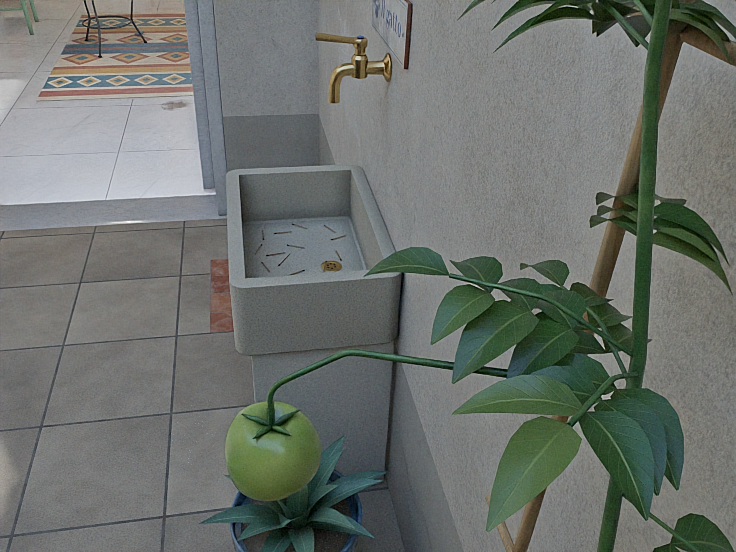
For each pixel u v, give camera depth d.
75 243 2.516
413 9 1.132
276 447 0.366
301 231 1.699
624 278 0.555
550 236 0.685
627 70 0.529
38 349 2.030
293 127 2.561
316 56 2.428
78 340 2.072
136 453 1.726
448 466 1.121
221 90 2.432
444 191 1.033
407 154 1.244
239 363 2.020
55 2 5.385
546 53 0.664
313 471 0.384
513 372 0.341
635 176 0.407
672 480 0.302
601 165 0.578
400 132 1.286
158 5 5.436
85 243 2.519
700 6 0.356
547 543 0.746
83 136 3.301
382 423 1.558
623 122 0.540
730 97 0.420
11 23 4.850
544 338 0.349
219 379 1.961
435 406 1.176
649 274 0.338
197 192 2.882
